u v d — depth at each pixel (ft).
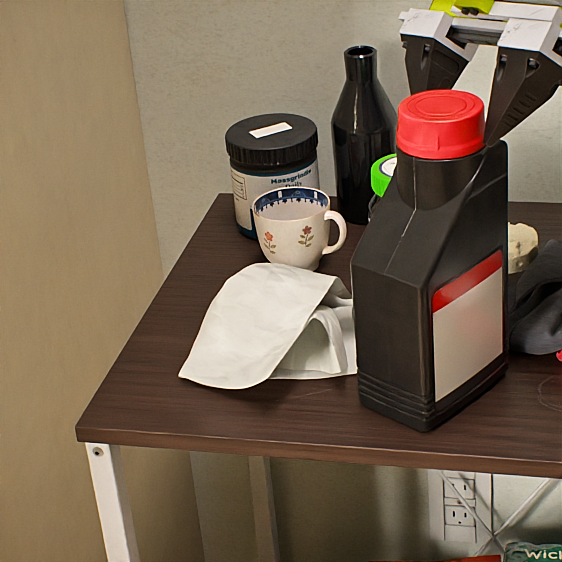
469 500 4.927
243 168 4.009
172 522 4.976
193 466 5.175
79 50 3.938
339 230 4.135
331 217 3.813
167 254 4.712
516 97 2.912
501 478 4.865
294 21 4.167
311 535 5.213
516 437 3.153
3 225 3.508
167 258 4.720
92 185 4.081
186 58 4.316
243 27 4.216
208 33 4.254
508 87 2.924
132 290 4.457
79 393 4.057
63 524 3.984
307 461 5.033
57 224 3.842
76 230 3.977
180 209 4.606
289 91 4.290
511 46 2.912
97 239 4.139
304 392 3.388
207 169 4.503
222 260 4.030
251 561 5.356
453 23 3.162
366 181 4.071
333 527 5.167
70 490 4.023
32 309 3.705
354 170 4.061
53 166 3.797
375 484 5.013
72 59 3.892
